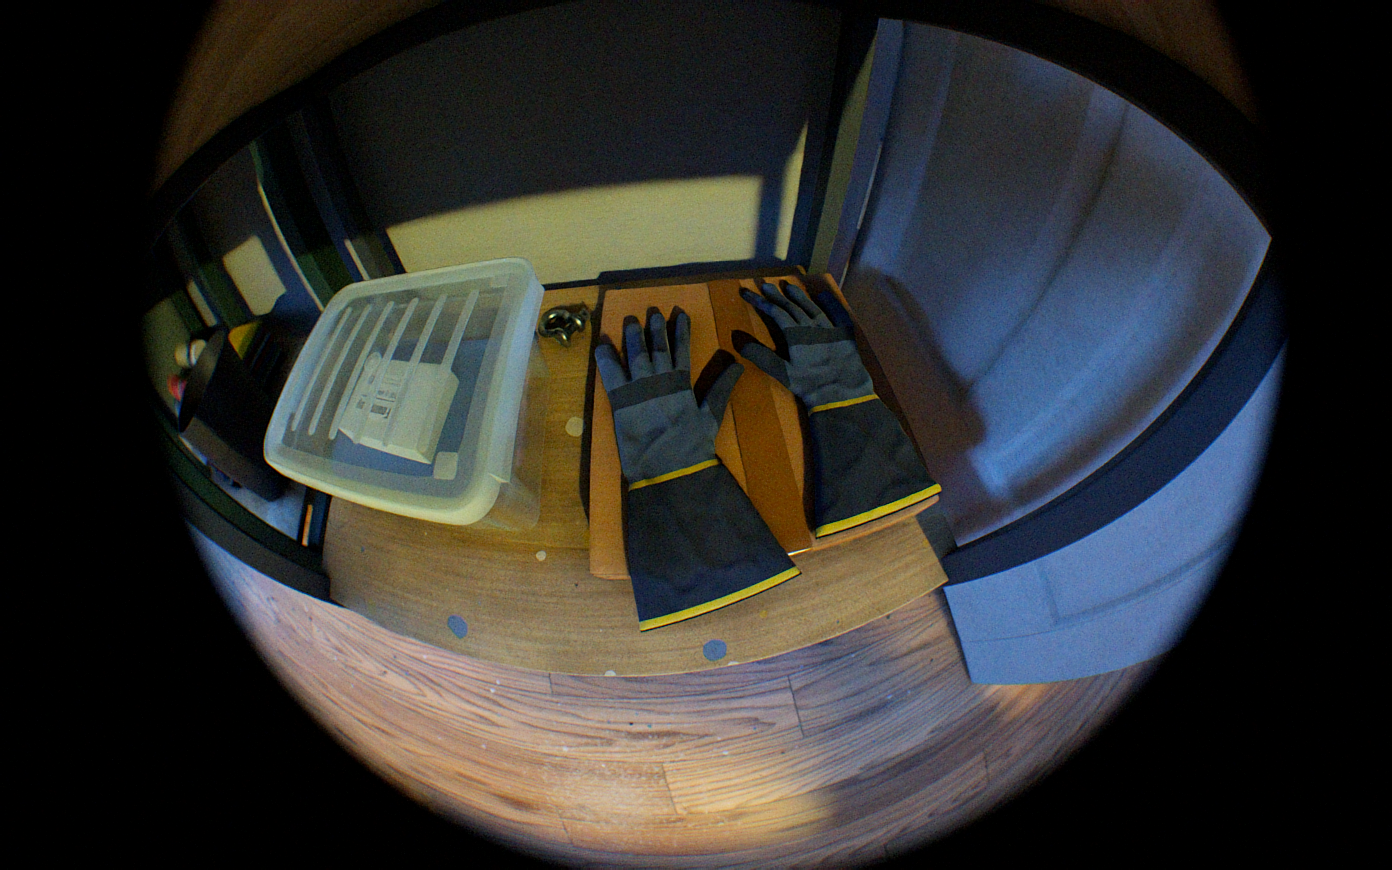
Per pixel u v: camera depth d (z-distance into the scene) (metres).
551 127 0.457
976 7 0.181
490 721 0.186
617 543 0.257
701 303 0.488
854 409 0.345
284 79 0.124
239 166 0.206
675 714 0.274
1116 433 0.170
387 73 0.311
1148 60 0.054
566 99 0.436
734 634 0.236
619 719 0.256
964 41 0.328
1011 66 0.265
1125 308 0.173
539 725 0.213
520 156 0.473
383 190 0.426
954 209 0.426
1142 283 0.151
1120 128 0.150
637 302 0.486
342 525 0.216
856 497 0.274
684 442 0.318
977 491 0.373
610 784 0.143
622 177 0.537
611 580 0.271
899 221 0.559
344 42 0.170
